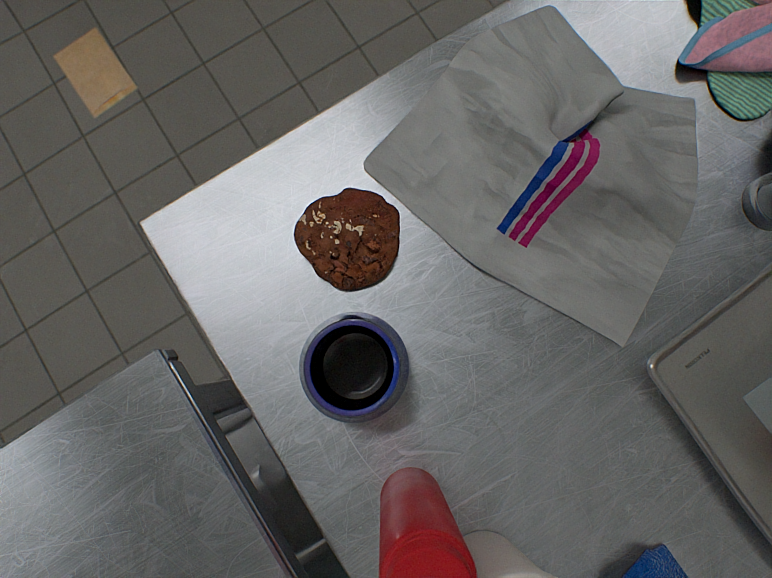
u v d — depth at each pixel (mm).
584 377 429
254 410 427
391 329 390
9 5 1428
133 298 1326
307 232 429
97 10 1425
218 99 1390
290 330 434
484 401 427
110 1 1428
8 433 1285
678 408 406
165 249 443
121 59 1406
